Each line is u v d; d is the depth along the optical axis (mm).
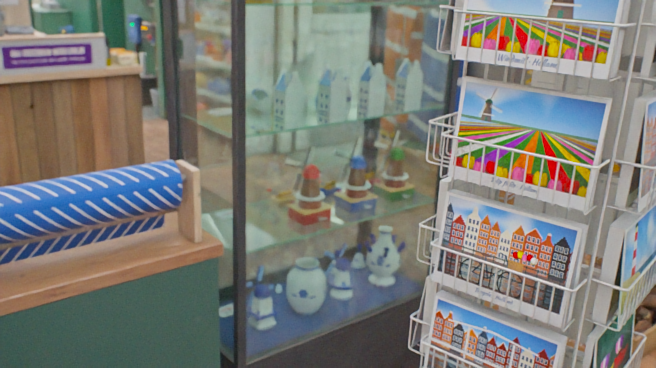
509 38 616
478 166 675
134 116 3853
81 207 1332
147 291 1454
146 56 7121
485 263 683
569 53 584
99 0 8329
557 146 622
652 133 618
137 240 1537
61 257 1437
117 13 8413
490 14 616
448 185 745
